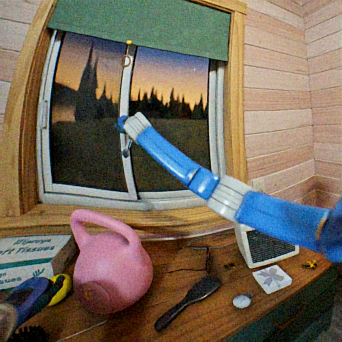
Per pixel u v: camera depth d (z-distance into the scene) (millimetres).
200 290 134
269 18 1085
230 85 777
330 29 1142
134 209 338
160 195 480
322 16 1210
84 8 326
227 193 278
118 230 126
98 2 382
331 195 909
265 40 1018
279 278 230
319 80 1153
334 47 1100
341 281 514
